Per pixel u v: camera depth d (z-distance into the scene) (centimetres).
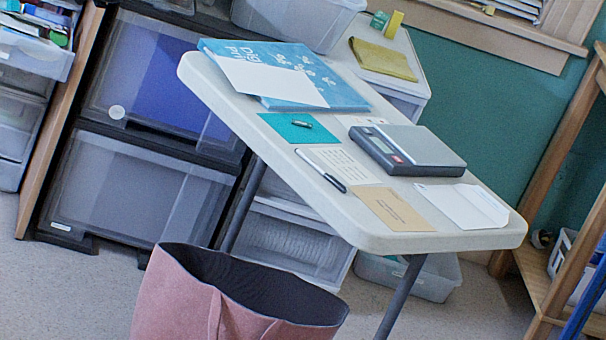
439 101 440.0
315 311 342.1
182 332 330.2
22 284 362.4
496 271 458.9
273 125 305.7
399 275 426.8
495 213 308.0
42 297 360.9
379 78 375.4
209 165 376.1
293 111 315.6
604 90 424.5
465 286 447.5
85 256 383.6
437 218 297.4
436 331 417.9
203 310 326.3
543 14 430.6
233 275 342.6
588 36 434.8
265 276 342.7
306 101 319.1
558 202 458.3
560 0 427.9
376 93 341.6
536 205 449.9
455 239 295.3
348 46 386.5
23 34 354.6
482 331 427.8
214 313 323.1
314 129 311.5
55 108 374.8
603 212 404.0
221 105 309.5
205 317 326.8
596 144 450.6
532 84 440.1
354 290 420.4
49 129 373.7
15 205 392.0
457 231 295.8
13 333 344.3
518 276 466.5
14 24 357.9
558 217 460.6
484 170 451.3
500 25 426.4
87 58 358.2
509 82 439.2
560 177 453.8
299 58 336.8
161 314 330.9
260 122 304.9
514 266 465.6
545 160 445.0
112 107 368.0
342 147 309.4
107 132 369.8
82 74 387.8
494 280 458.0
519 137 447.4
